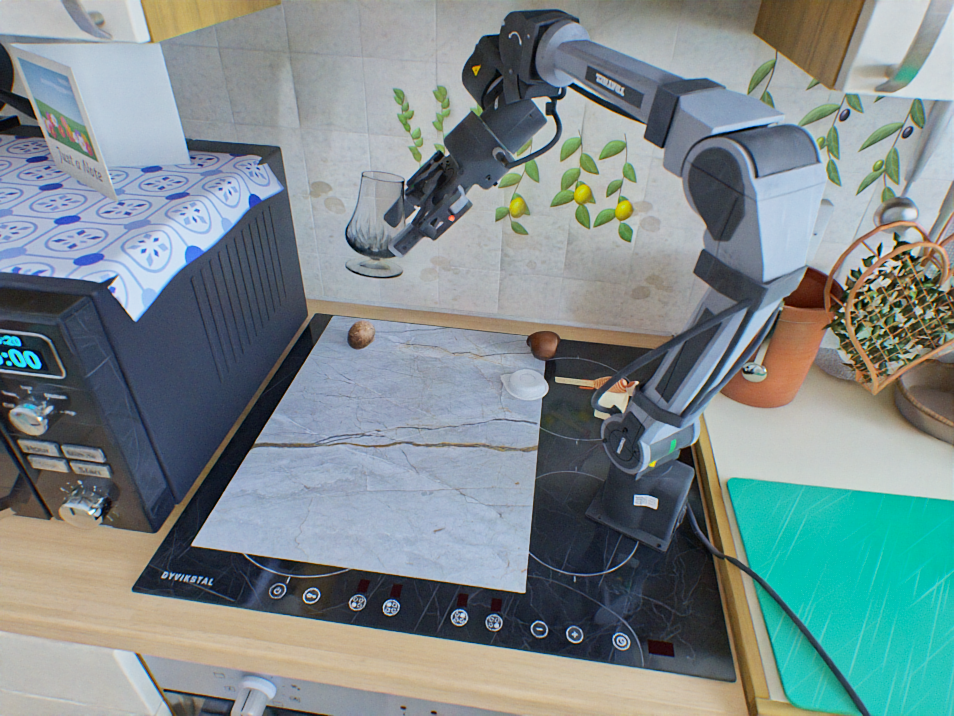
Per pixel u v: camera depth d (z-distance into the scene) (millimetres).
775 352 781
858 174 822
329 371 888
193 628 578
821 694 527
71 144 661
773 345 776
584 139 842
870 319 647
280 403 828
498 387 873
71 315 491
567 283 980
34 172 714
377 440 778
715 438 788
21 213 624
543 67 566
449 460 755
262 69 844
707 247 458
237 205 708
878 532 669
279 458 747
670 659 566
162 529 666
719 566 654
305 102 863
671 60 772
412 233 664
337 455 755
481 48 652
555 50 555
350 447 767
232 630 577
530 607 603
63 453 578
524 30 568
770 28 679
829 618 584
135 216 625
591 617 596
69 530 660
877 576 624
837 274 911
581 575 634
